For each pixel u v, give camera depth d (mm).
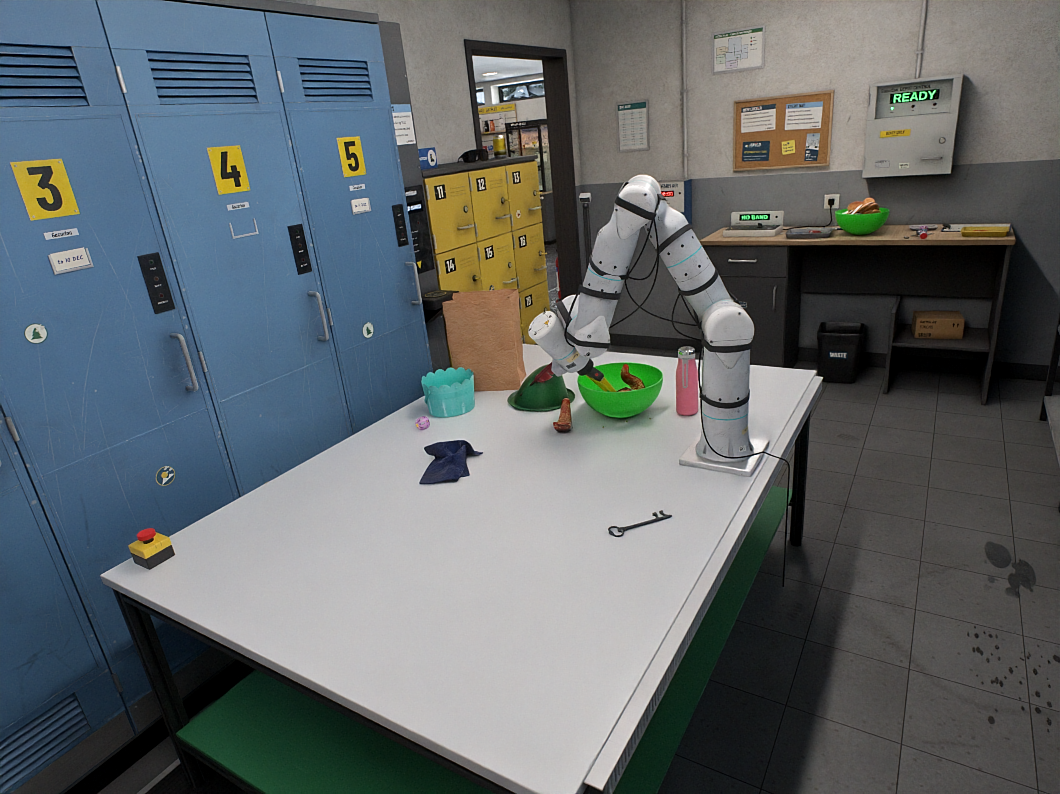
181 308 1895
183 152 1850
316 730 1744
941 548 2568
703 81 4295
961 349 3681
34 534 1642
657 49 4370
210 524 1795
